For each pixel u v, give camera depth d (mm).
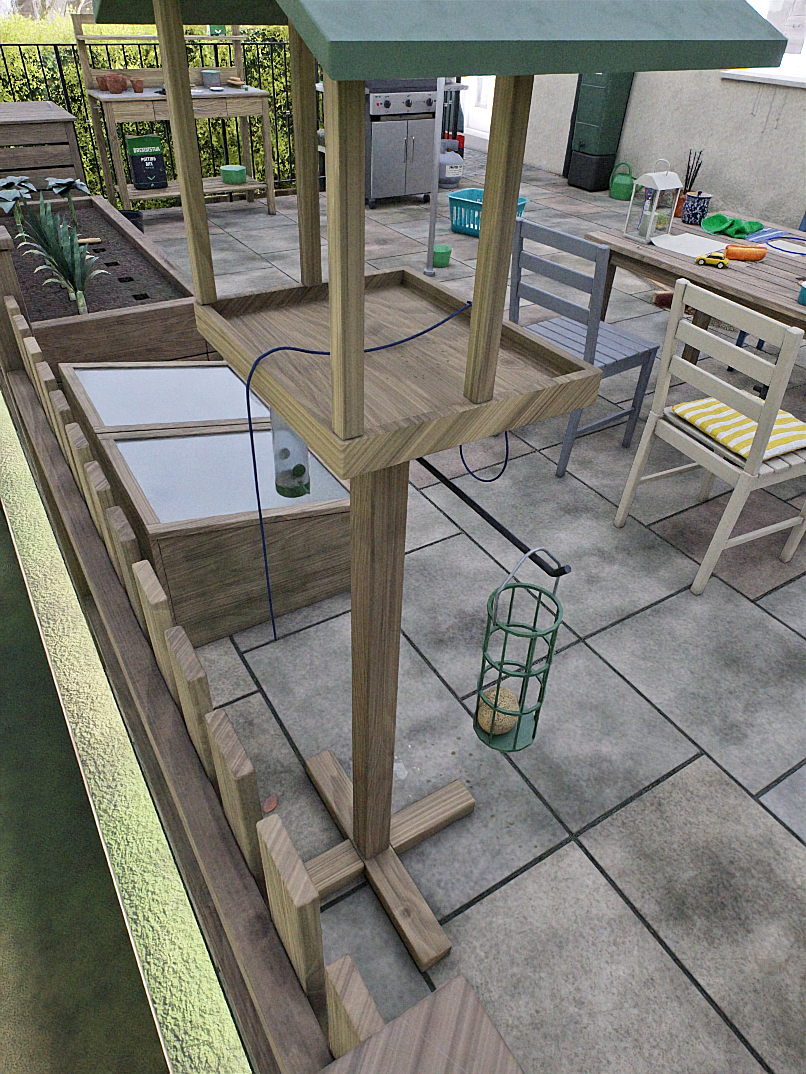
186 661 631
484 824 1623
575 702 1910
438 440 680
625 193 6511
